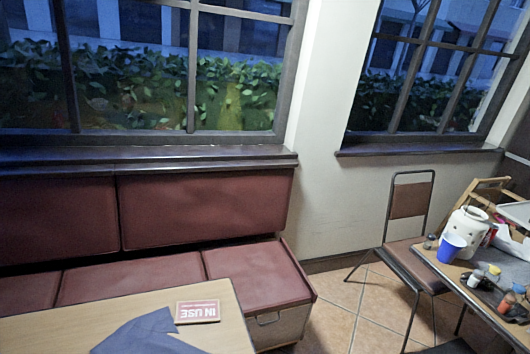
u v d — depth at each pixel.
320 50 1.394
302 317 1.480
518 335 1.028
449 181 2.221
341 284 2.086
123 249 1.405
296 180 1.703
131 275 1.363
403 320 1.890
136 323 0.875
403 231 2.312
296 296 1.400
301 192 1.758
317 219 1.912
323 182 1.782
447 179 2.201
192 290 1.007
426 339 1.790
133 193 1.316
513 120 2.152
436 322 1.911
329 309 1.886
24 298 1.198
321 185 1.788
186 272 1.433
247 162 1.470
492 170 2.354
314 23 1.347
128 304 0.928
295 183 1.710
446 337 1.822
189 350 0.826
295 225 1.867
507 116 2.169
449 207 2.382
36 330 0.819
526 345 0.996
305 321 1.509
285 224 1.703
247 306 1.310
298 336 1.549
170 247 1.574
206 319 0.908
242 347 0.858
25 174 1.121
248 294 1.362
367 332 1.778
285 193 1.614
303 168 1.680
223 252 1.581
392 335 1.783
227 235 1.583
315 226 1.936
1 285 1.231
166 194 1.368
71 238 1.287
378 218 2.127
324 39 1.376
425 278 1.577
